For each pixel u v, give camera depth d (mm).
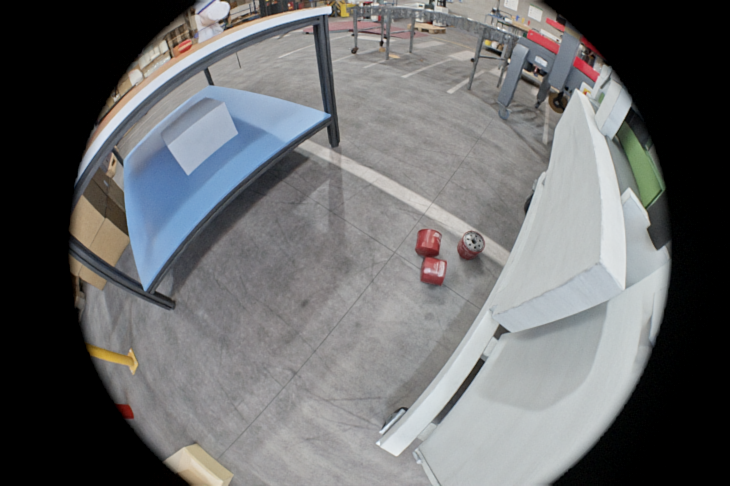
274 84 1740
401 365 735
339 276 886
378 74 1746
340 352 757
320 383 703
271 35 475
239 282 868
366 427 628
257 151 891
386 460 559
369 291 859
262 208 1035
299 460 546
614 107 195
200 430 541
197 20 551
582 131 318
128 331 695
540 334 368
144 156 1030
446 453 310
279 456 545
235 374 694
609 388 105
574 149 351
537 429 176
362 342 774
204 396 629
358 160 1168
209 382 663
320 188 1082
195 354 711
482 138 1299
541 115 1612
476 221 1000
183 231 711
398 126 1317
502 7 2951
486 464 195
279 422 621
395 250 935
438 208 1029
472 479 182
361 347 766
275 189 1087
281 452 556
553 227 318
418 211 1020
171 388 611
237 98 1206
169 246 681
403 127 1313
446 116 1399
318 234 968
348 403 671
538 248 344
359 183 1093
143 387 566
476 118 1417
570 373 203
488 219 1006
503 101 1317
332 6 4576
